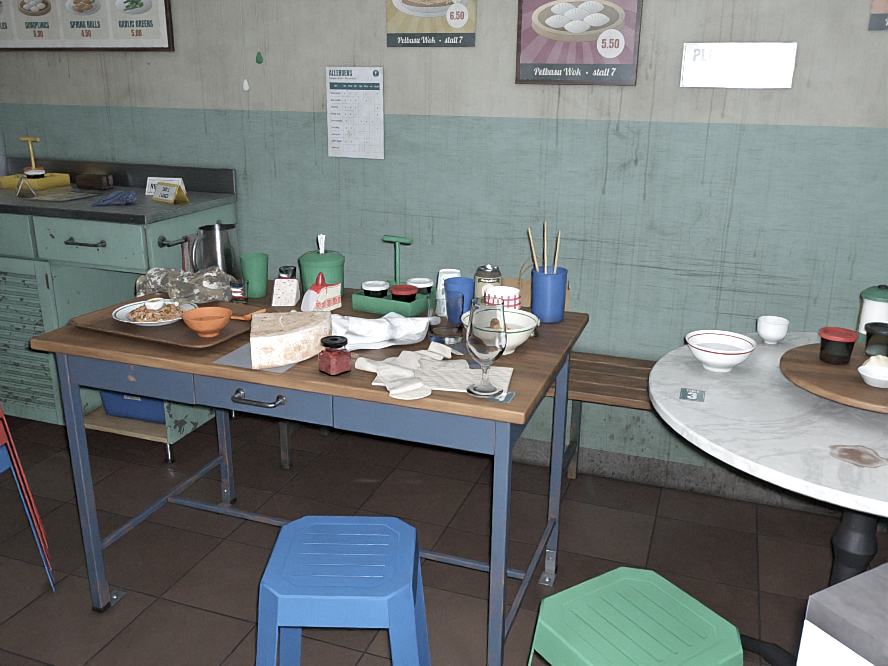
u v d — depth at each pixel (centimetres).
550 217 259.3
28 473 278.1
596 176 250.6
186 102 293.4
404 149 269.8
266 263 215.5
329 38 267.5
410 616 146.5
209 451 295.3
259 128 286.2
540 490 269.9
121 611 207.9
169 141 300.8
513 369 166.5
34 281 277.4
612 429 273.1
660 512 257.0
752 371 166.6
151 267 260.0
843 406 149.4
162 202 275.9
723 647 130.5
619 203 250.6
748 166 234.8
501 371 164.1
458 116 260.1
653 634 133.4
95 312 195.7
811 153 228.1
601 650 129.8
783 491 259.0
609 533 245.0
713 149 236.7
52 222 266.5
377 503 260.8
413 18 255.5
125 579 220.9
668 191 244.5
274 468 283.1
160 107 297.9
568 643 131.1
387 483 273.5
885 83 217.1
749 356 175.4
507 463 153.6
